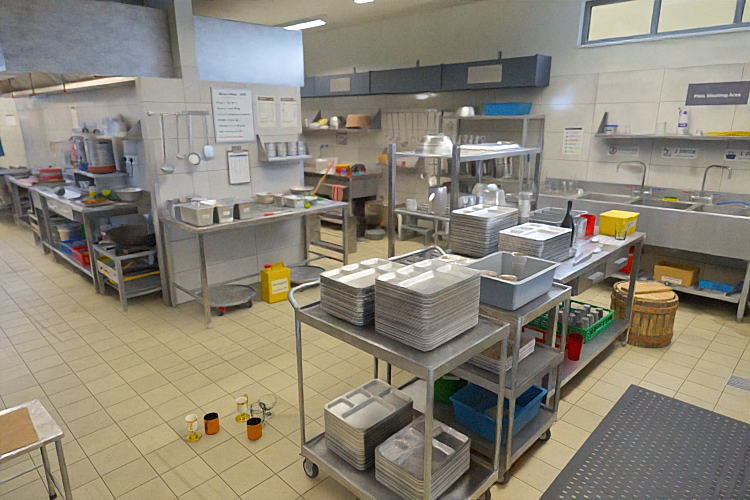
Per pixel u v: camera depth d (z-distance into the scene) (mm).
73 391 3076
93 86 5191
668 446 2533
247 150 4670
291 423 2738
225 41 4463
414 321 1715
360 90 6957
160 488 2270
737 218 3886
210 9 6136
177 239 4361
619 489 2243
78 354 3553
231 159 4565
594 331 3342
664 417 2774
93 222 6486
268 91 4741
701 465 2399
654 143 4759
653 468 2376
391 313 1788
